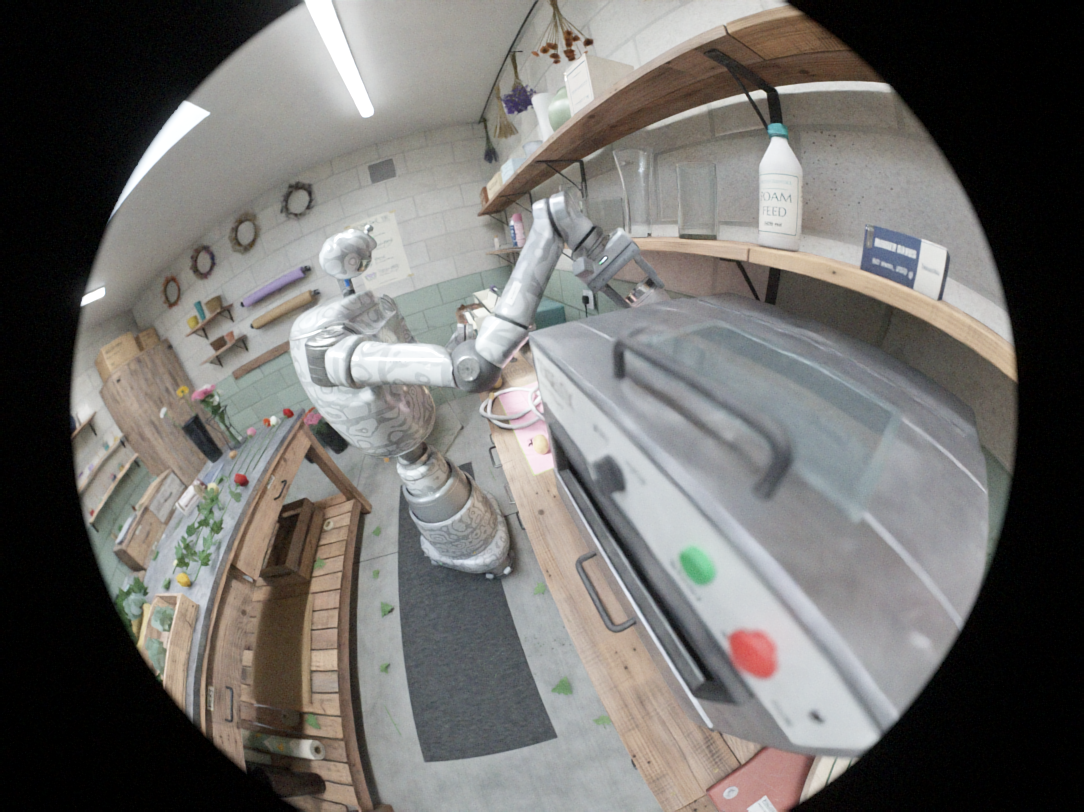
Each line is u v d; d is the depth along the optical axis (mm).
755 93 198
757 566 84
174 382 1120
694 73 191
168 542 396
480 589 1154
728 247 294
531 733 586
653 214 622
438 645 917
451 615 1044
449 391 2667
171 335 1056
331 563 1081
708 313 320
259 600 819
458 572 1238
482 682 777
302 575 945
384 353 402
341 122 820
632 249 372
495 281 2266
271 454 851
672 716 193
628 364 230
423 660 853
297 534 1051
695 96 264
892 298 118
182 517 528
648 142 493
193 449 1270
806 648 53
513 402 873
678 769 123
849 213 197
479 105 1182
